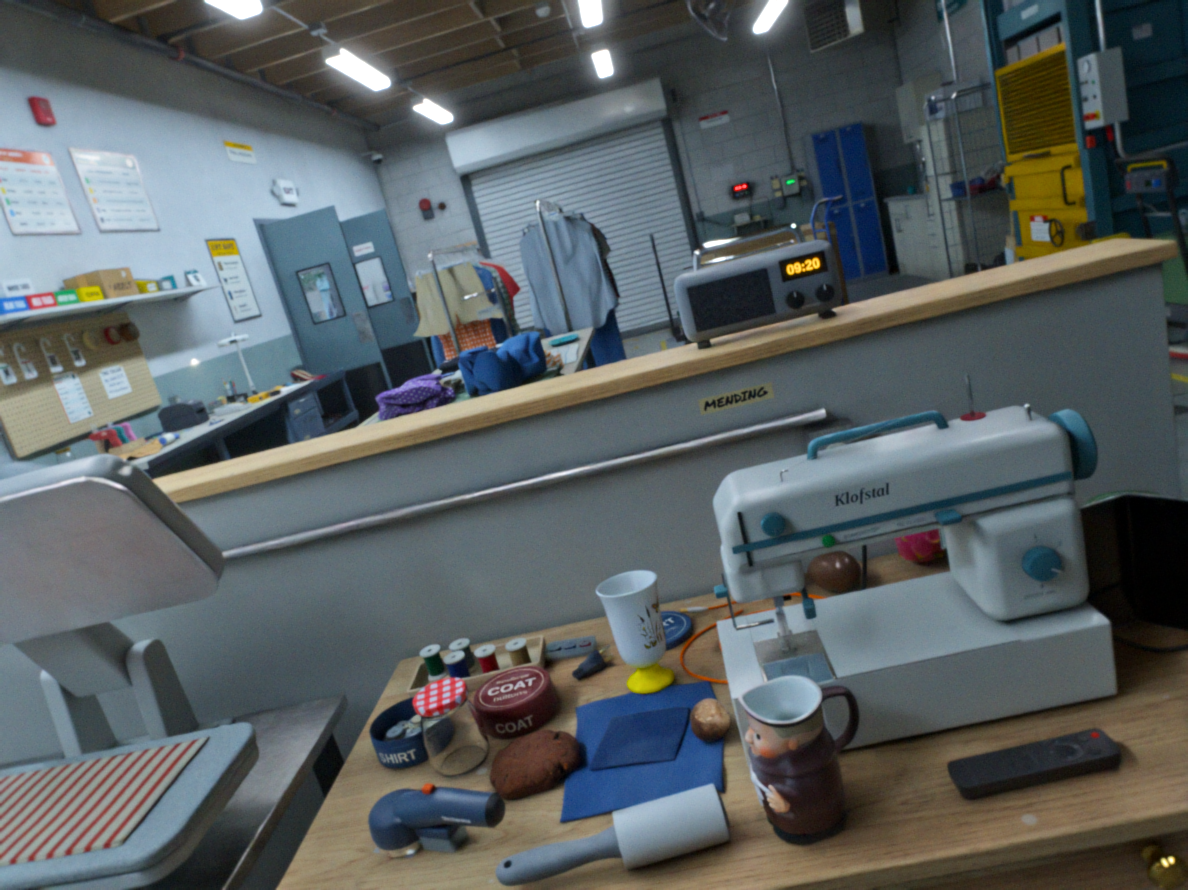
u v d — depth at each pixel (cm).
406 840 86.4
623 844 75.0
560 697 110.2
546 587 131.1
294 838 146.4
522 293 1053.2
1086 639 79.9
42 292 413.0
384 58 779.1
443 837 85.1
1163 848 72.3
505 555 130.0
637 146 1000.0
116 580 103.8
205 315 560.8
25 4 403.2
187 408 459.5
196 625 136.0
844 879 70.2
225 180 633.1
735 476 88.4
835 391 120.6
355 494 128.5
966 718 82.8
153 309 503.5
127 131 518.3
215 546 106.9
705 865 75.2
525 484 124.6
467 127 968.9
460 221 1037.6
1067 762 73.2
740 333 130.3
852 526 81.4
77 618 108.9
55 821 94.7
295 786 111.7
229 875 94.6
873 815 75.7
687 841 75.1
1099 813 69.0
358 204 931.4
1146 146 473.6
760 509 81.5
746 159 1001.7
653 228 1023.3
